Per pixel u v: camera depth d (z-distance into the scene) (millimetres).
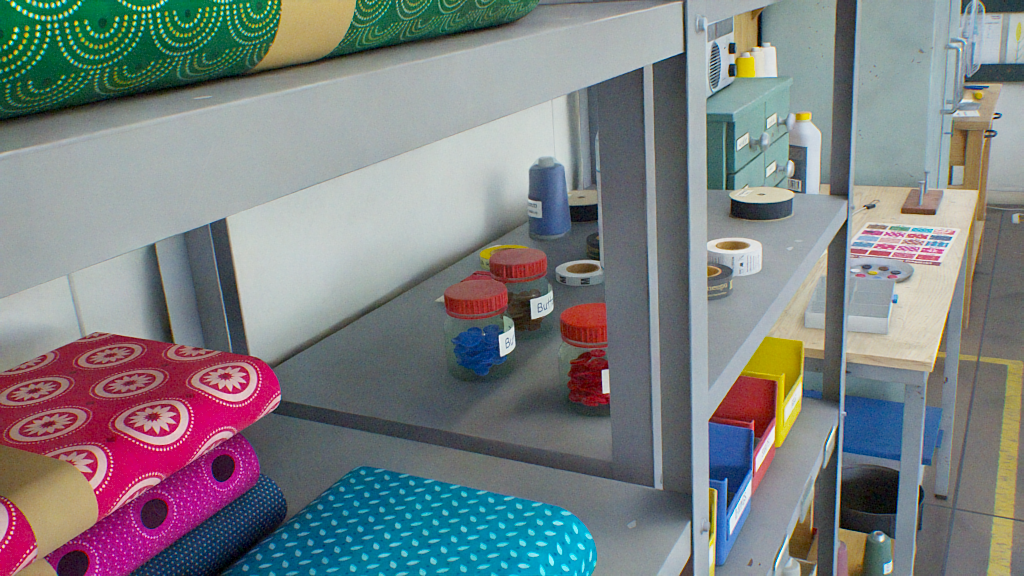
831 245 1561
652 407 743
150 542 594
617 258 716
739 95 1785
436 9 396
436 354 1022
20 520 510
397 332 1092
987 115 3763
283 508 708
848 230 1513
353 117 307
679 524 688
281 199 1044
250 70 325
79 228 221
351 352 1045
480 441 839
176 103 265
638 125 675
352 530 602
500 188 1478
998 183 5661
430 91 345
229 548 661
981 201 4608
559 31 433
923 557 2540
